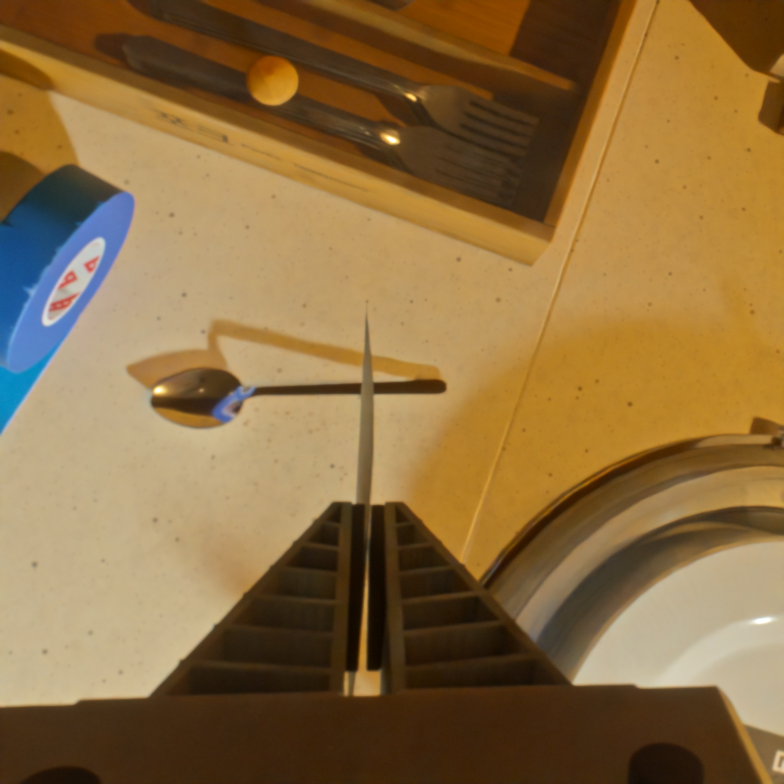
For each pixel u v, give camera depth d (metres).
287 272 0.591
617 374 0.618
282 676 0.133
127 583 0.545
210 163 0.593
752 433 0.629
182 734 0.096
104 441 0.555
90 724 0.096
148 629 0.543
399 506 0.191
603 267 0.629
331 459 0.577
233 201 0.592
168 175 0.587
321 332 0.588
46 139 0.578
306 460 0.574
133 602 0.544
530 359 0.610
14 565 0.536
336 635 0.142
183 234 0.583
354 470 0.578
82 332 0.563
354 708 0.102
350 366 0.588
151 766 0.092
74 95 0.572
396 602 0.153
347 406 0.584
